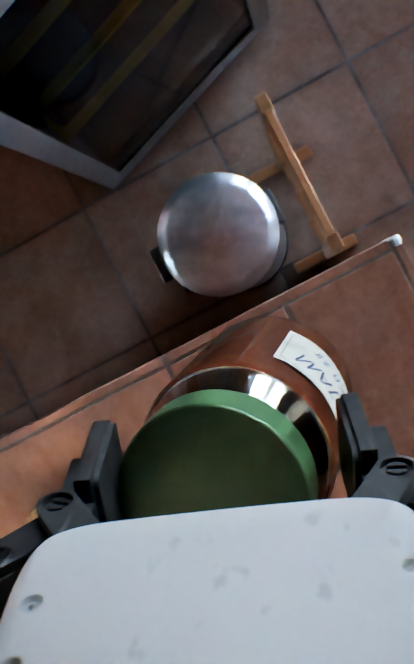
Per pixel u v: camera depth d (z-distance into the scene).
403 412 0.578
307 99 1.555
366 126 1.544
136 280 1.638
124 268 1.639
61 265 1.658
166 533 0.177
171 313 1.634
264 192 1.209
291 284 1.593
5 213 1.665
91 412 0.612
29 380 1.692
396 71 1.526
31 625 0.154
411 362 0.573
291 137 1.566
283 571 0.156
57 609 0.156
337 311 0.578
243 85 1.570
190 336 1.633
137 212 1.624
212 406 0.228
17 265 1.672
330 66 1.543
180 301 1.629
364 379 0.579
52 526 0.201
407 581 0.151
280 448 0.226
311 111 1.556
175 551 0.169
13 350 1.690
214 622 0.144
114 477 0.240
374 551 0.161
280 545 0.166
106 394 0.610
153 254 1.235
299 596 0.148
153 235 1.624
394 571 0.154
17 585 0.169
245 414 0.226
